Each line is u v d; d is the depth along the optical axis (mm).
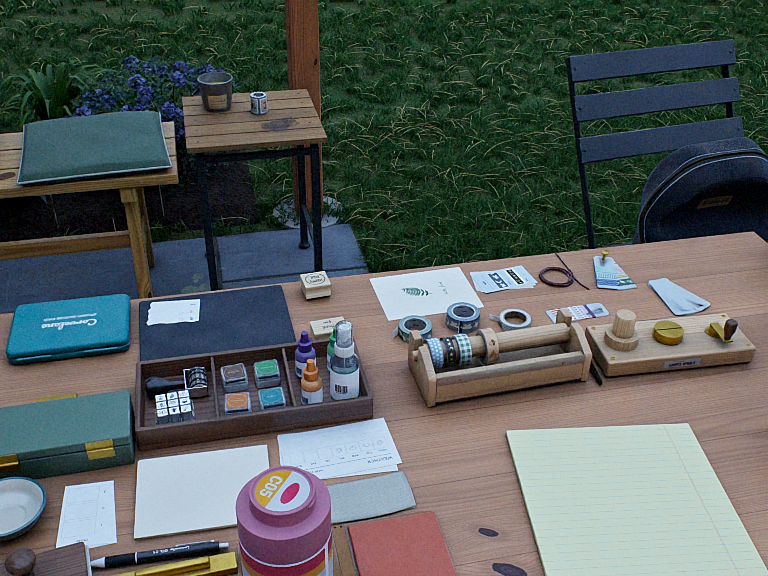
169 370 1053
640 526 872
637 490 913
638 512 887
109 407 957
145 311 1173
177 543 853
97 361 1091
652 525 873
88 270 2635
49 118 3204
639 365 1071
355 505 893
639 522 876
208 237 2325
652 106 1894
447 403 1034
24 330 1107
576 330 1061
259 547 697
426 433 990
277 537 689
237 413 988
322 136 2225
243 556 726
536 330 1073
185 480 917
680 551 846
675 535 863
